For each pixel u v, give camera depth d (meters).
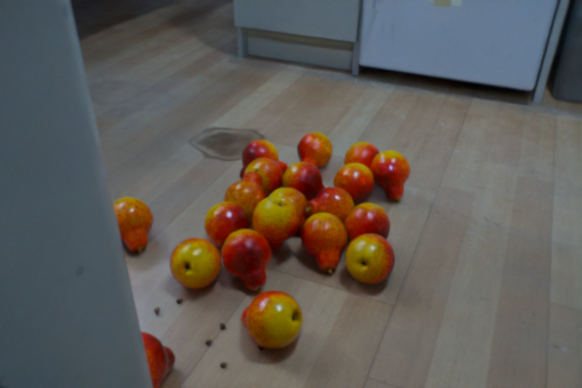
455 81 1.429
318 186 0.904
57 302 0.349
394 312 0.713
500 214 0.907
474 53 1.272
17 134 0.290
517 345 0.667
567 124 1.210
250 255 0.724
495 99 1.328
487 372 0.632
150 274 0.772
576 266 0.795
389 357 0.649
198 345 0.662
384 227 0.790
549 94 1.358
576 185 0.989
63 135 0.321
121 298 0.414
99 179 0.361
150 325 0.689
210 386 0.612
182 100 1.305
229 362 0.641
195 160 1.055
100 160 0.360
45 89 0.301
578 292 0.748
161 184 0.978
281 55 1.558
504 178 1.007
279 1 1.418
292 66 1.516
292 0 1.403
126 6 2.070
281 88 1.376
